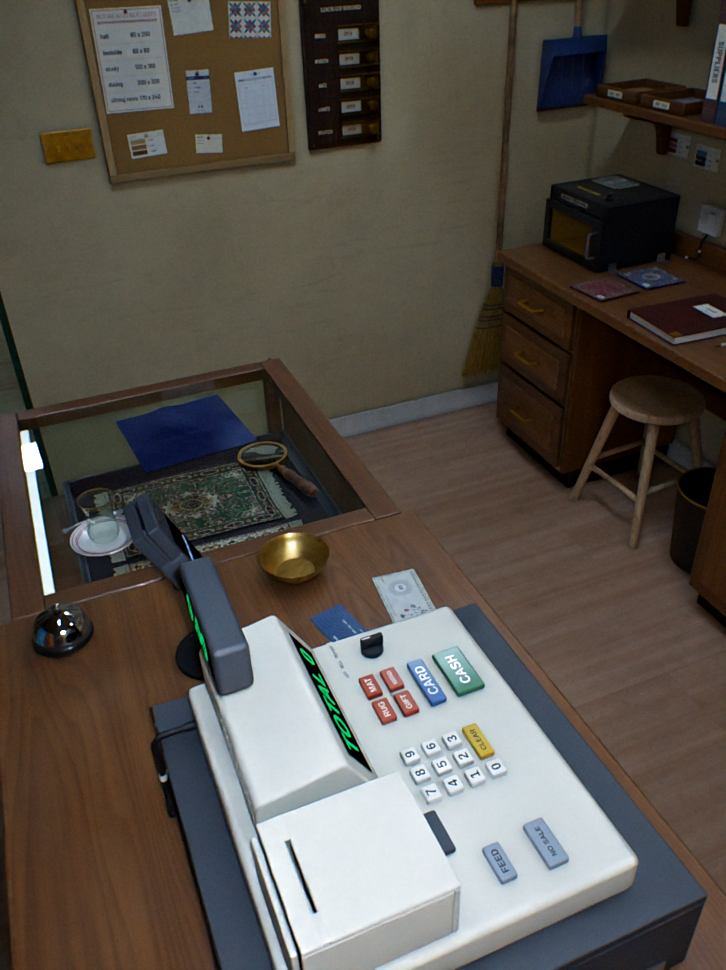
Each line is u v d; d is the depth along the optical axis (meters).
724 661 2.311
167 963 0.818
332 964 0.622
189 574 0.811
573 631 2.429
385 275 3.099
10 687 1.126
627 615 2.476
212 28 2.454
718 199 2.649
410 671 0.904
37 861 0.913
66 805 0.970
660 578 2.607
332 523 1.406
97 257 2.670
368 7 2.587
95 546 1.372
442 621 0.972
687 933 0.767
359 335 3.187
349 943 0.615
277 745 0.759
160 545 0.991
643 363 2.846
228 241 2.807
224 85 2.546
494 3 2.731
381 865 0.651
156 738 0.884
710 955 0.805
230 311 2.937
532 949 0.705
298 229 2.880
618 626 2.439
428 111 2.845
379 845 0.665
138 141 2.531
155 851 0.918
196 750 0.888
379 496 1.467
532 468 3.150
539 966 0.693
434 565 1.305
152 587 1.286
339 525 1.401
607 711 2.182
